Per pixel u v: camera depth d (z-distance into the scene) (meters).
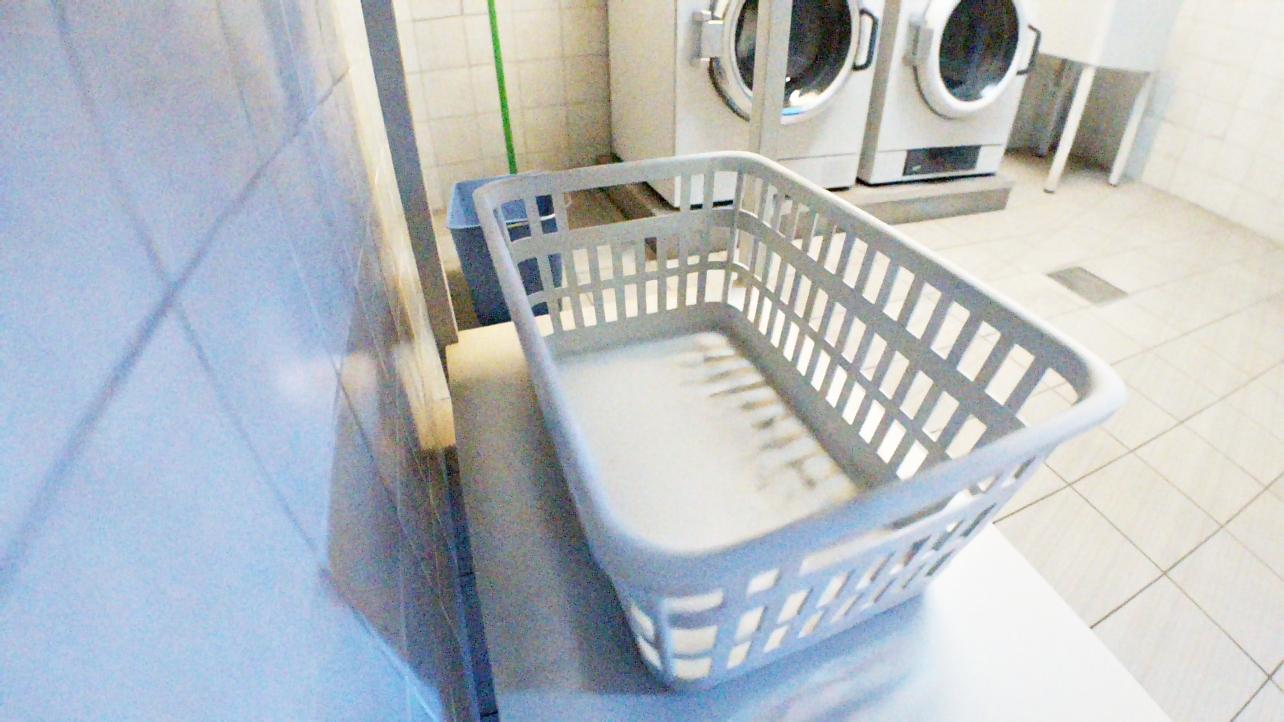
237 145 0.251
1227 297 1.375
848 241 0.575
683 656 0.348
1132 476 0.854
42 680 0.081
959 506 0.342
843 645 0.450
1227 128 1.846
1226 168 1.891
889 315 0.532
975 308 0.436
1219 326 1.245
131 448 0.133
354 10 0.747
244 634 0.168
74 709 0.087
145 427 0.142
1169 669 0.579
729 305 0.817
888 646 0.446
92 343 0.124
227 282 0.219
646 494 0.589
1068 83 2.046
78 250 0.122
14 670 0.075
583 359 0.786
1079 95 1.824
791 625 0.378
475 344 0.827
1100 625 0.645
